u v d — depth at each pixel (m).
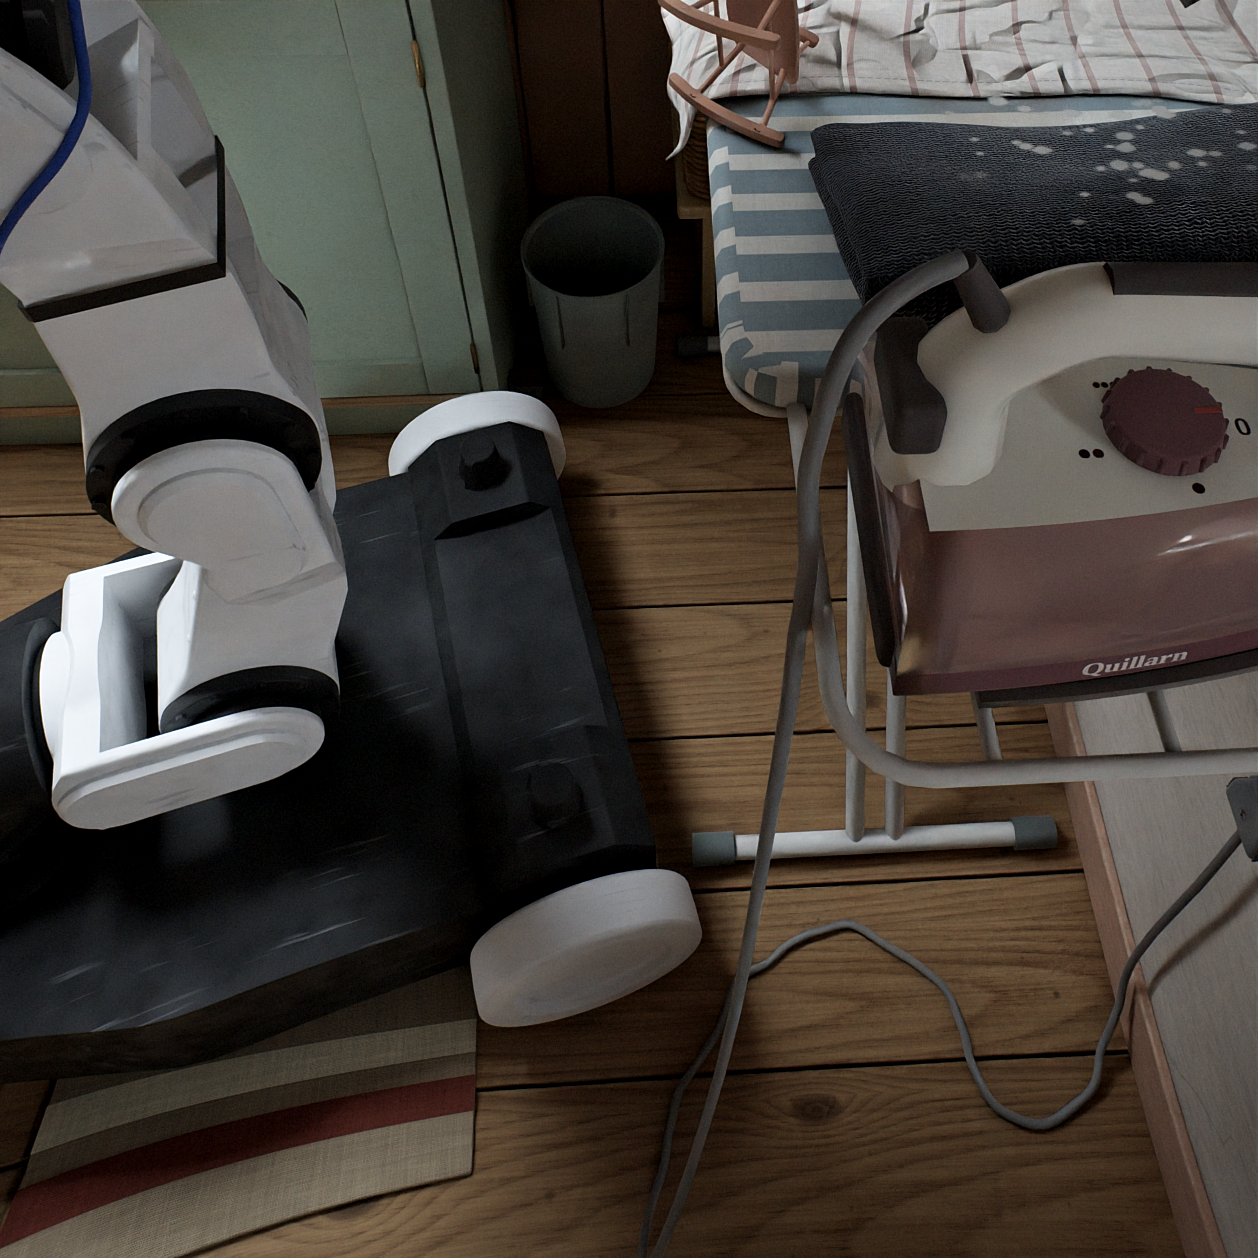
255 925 1.020
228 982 0.991
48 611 1.215
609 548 1.467
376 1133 1.057
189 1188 1.040
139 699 1.087
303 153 1.236
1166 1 0.712
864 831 1.221
